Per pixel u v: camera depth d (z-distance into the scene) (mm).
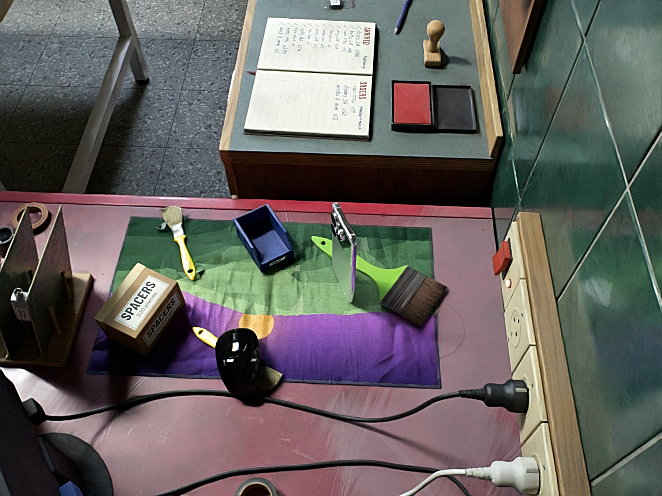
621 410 531
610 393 553
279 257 955
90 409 838
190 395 849
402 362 875
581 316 628
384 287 936
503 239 955
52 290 837
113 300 862
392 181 1075
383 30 1203
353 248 805
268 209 977
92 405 841
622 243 540
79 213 1026
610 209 568
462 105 1081
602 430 568
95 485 771
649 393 483
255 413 835
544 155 766
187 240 994
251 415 833
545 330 683
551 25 771
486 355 883
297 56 1139
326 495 776
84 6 2663
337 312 920
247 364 826
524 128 860
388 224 1014
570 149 677
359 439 815
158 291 870
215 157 2171
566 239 679
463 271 962
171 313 899
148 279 881
